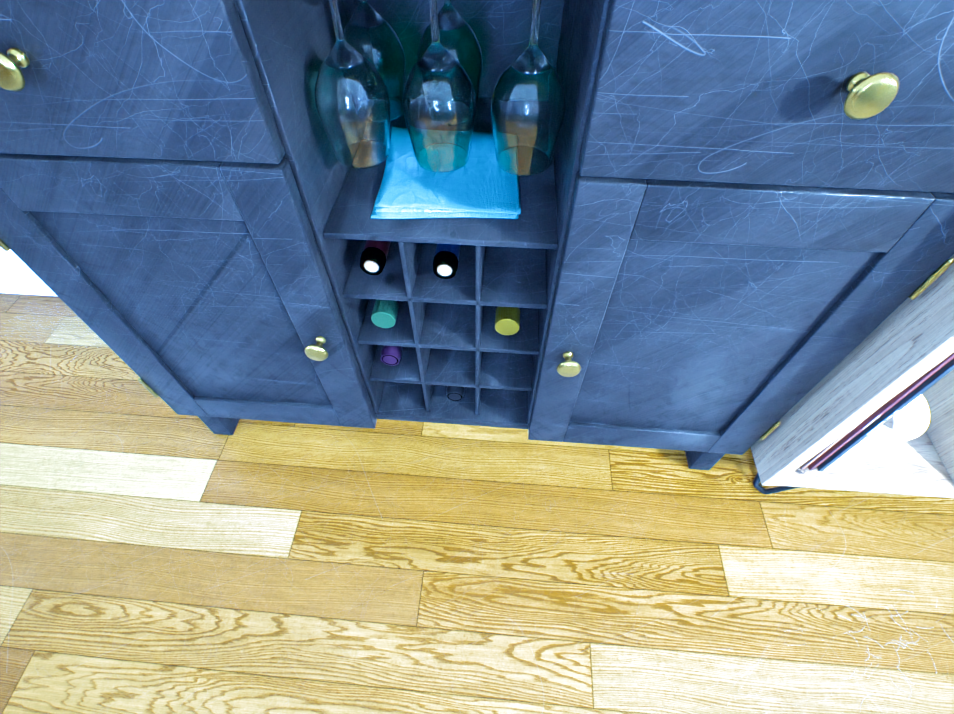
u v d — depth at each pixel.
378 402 0.822
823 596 0.772
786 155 0.376
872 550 0.814
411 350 0.785
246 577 0.795
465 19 0.626
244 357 0.687
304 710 0.687
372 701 0.693
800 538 0.827
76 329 1.121
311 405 0.781
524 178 0.581
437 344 0.671
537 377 0.695
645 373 0.638
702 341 0.576
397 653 0.729
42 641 0.739
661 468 0.906
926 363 0.482
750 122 0.358
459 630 0.747
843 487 0.737
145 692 0.700
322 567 0.804
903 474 0.740
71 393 1.014
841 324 0.523
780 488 0.843
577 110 0.421
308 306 0.573
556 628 0.748
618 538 0.830
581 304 0.532
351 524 0.846
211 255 0.527
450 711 0.686
